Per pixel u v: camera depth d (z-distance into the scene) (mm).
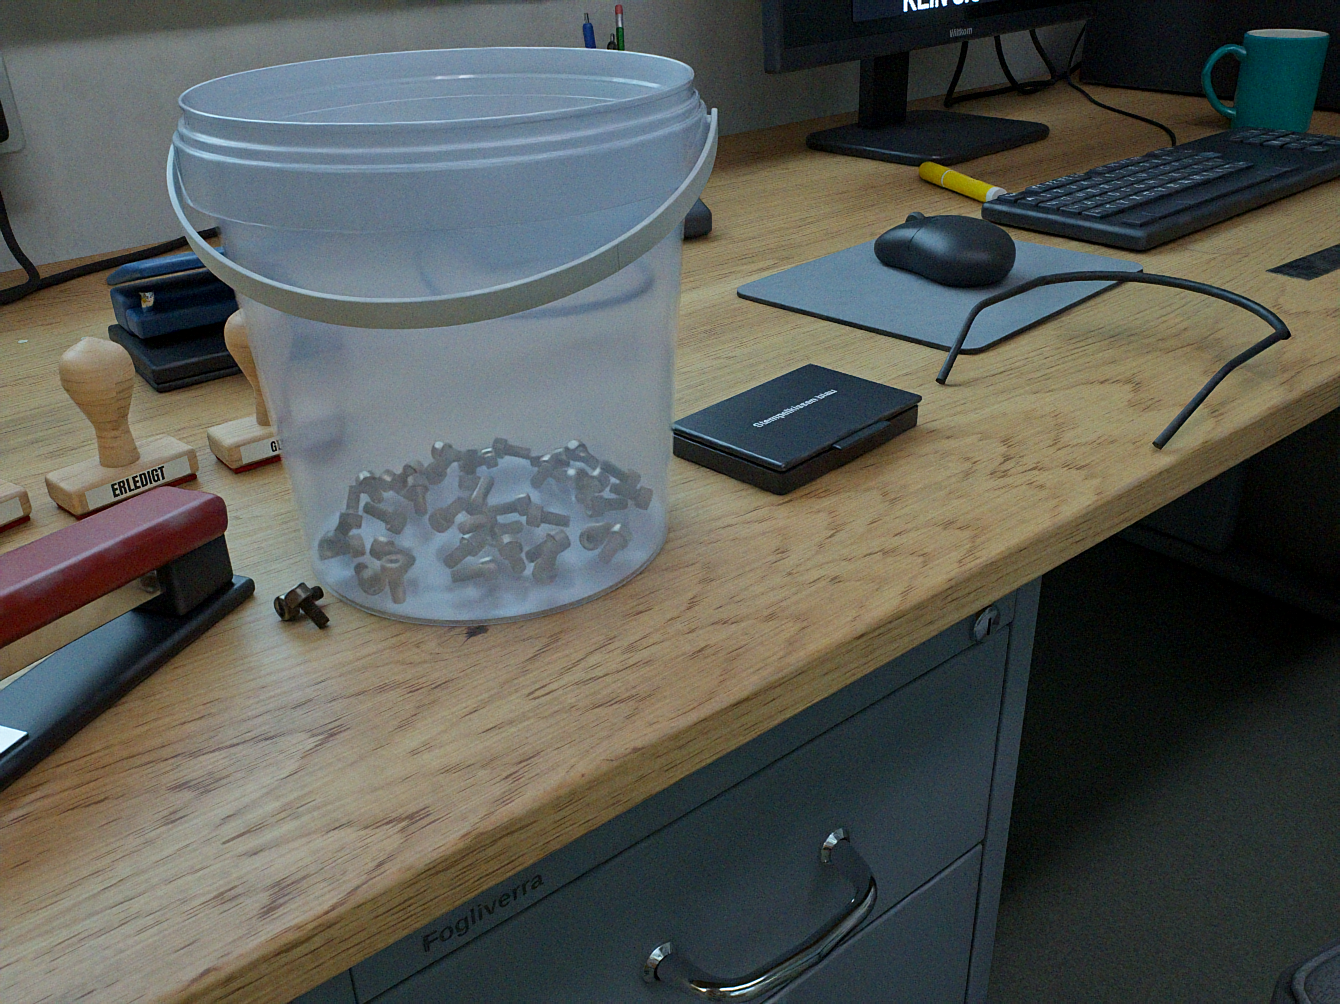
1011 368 694
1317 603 1765
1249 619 1789
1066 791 1467
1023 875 1347
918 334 737
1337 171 1068
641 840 502
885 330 746
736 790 530
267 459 604
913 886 667
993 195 1016
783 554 511
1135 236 884
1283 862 1354
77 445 633
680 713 416
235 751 404
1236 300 673
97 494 555
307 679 440
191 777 393
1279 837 1388
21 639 398
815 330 761
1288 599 1798
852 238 950
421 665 445
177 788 388
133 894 347
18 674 448
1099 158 1184
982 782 677
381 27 1090
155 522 443
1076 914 1295
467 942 456
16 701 419
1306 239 912
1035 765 1511
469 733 409
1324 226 943
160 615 466
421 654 452
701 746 421
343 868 354
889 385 676
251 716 421
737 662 442
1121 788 1469
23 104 932
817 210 1032
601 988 516
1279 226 946
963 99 1492
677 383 687
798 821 570
